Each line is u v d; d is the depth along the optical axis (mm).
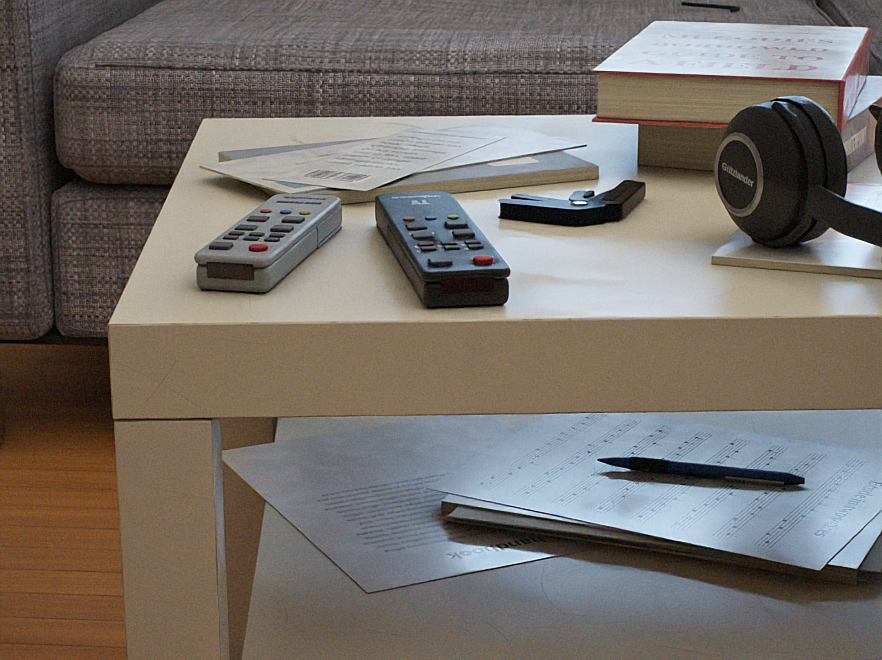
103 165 2011
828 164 1075
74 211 2050
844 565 1238
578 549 1292
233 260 1037
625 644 1159
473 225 1099
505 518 1318
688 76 1277
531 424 1490
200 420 1007
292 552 1292
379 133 1457
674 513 1319
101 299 2073
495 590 1233
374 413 1008
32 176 2038
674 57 1339
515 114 1954
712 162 1324
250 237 1070
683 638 1167
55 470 2077
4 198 2035
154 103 1986
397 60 1976
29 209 2039
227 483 1548
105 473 2068
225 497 1552
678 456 1423
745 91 1273
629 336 1000
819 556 1250
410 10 2263
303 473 1426
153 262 1105
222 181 1304
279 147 1364
